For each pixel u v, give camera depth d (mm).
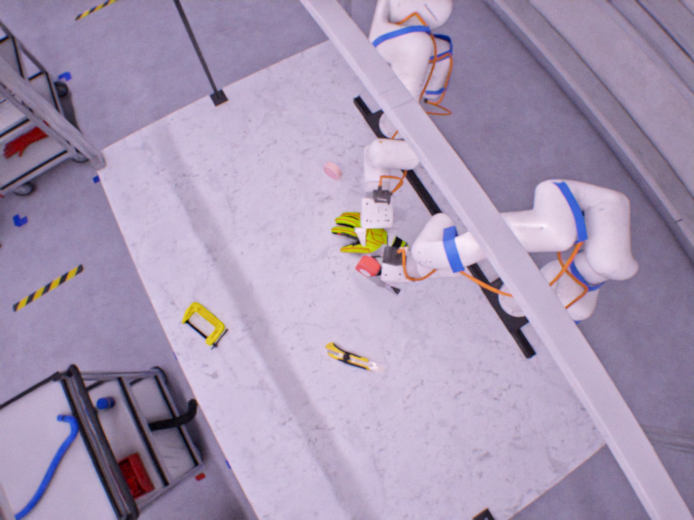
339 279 1297
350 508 1120
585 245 723
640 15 518
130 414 1499
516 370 1231
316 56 1528
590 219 721
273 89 1483
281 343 1241
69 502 1090
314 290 1286
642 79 2015
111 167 1389
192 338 1239
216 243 1321
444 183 417
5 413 1151
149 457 1460
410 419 1189
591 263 708
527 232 714
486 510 1111
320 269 1305
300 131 1437
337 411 1192
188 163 1397
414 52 807
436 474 1148
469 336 1257
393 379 1219
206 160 1401
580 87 2419
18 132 1860
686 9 1586
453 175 420
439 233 846
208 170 1390
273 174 1390
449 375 1224
